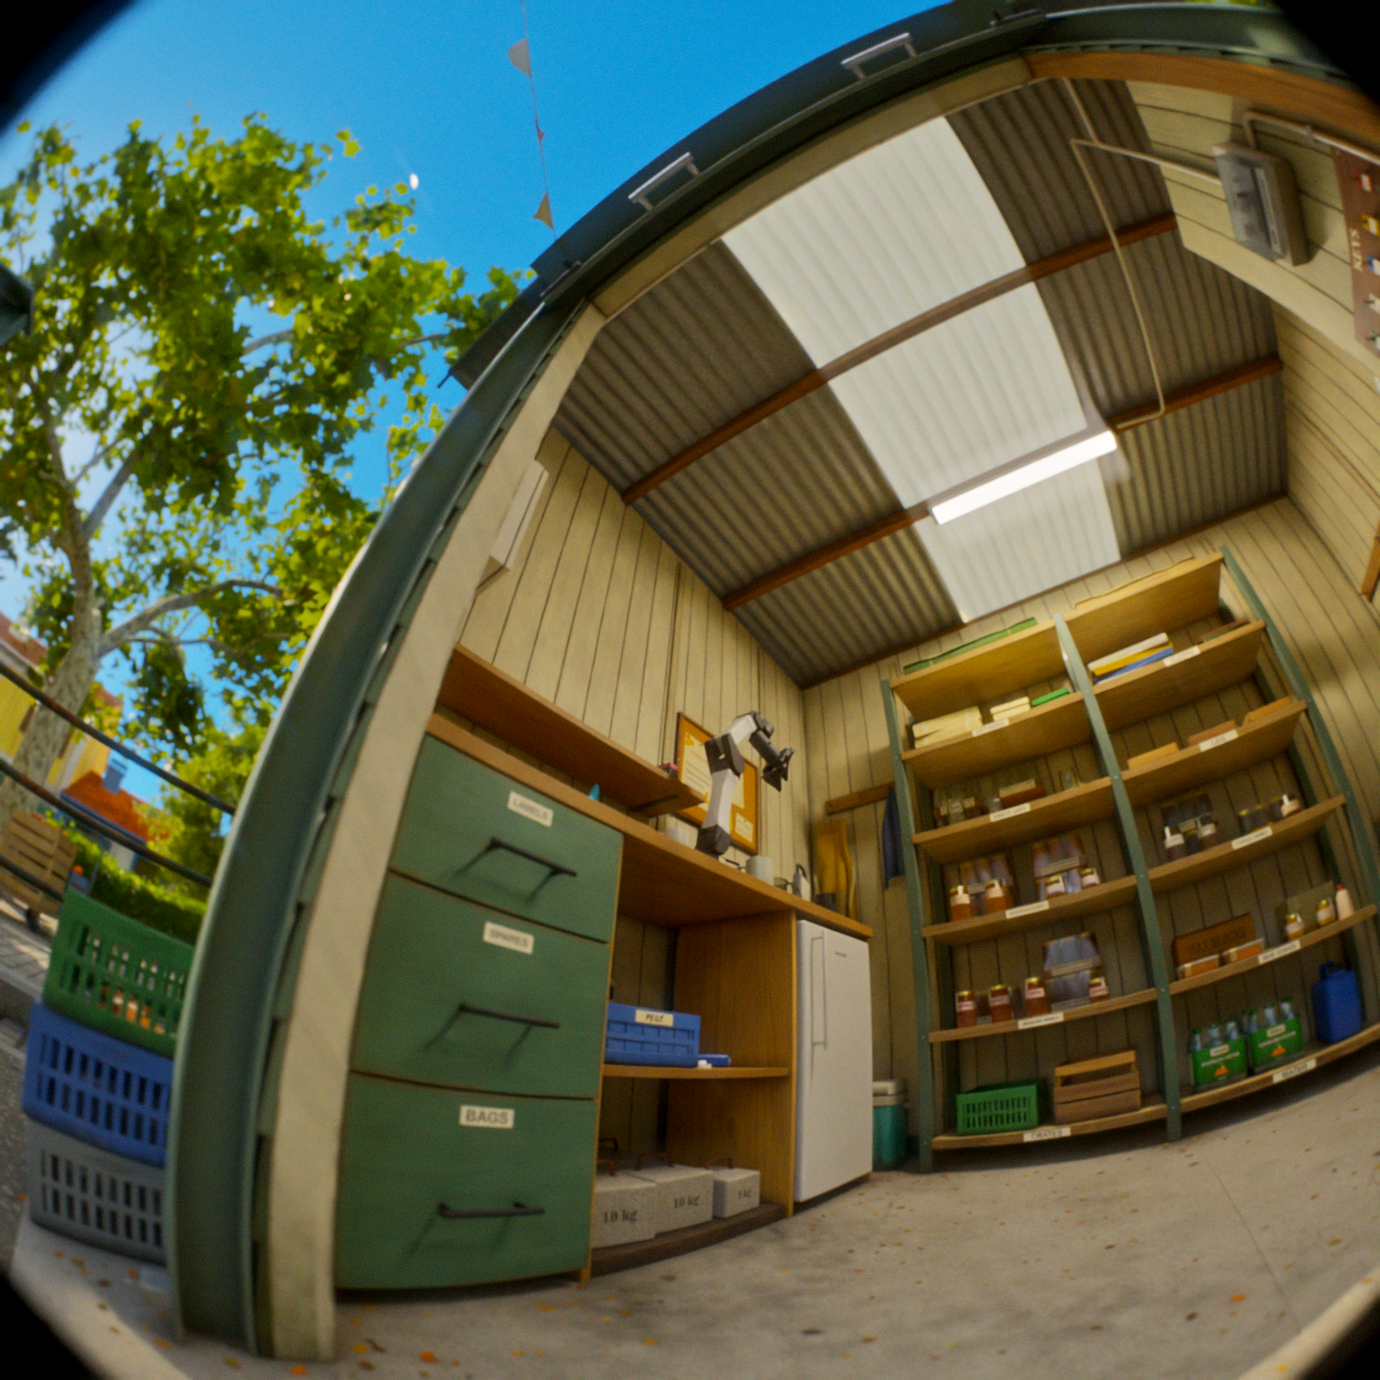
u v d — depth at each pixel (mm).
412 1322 378
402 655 682
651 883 1379
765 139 872
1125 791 1611
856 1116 1421
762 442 2253
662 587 2480
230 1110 352
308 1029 432
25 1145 231
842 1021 1531
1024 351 1743
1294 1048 865
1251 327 1296
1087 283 1450
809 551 2657
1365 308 353
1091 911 1766
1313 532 1611
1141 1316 275
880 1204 1117
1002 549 2483
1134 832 1531
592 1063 838
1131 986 1568
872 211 1452
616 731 1943
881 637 3031
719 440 2180
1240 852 1333
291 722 574
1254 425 1620
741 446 2275
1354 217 239
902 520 2360
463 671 1288
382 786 606
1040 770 2224
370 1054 571
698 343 1931
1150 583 1828
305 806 560
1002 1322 395
